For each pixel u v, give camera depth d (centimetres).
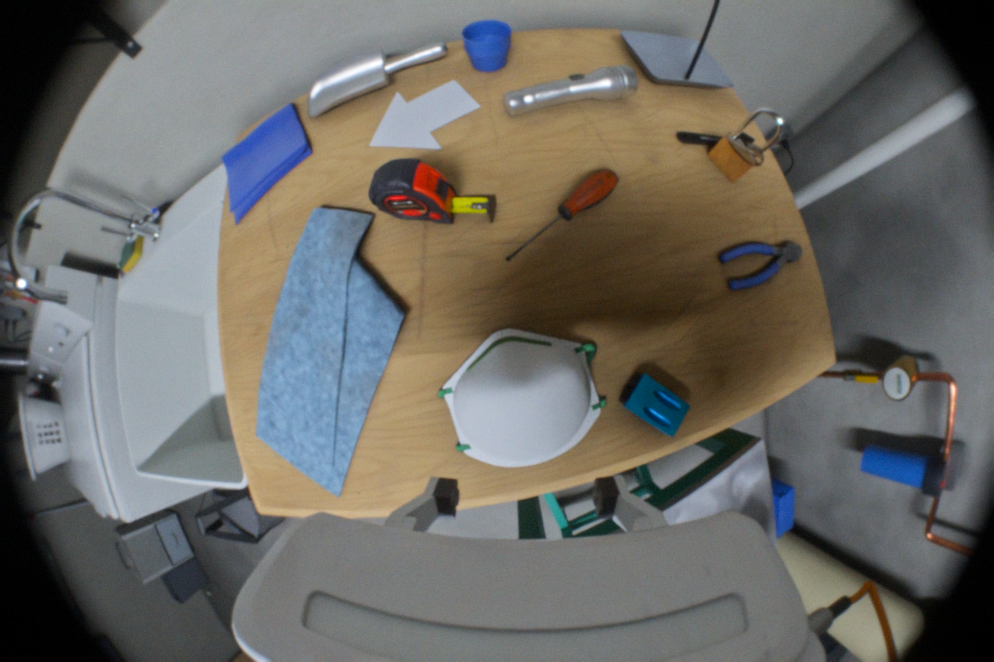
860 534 41.5
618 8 27.9
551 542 9.1
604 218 27.8
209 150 31.3
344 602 6.1
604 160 28.4
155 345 45.7
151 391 41.7
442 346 27.0
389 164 21.3
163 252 35.0
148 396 40.3
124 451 29.8
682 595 5.8
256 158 29.0
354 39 26.5
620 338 26.7
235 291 28.1
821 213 62.1
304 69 27.8
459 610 6.3
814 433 77.5
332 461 25.3
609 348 26.6
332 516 9.7
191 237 36.8
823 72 29.2
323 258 26.5
